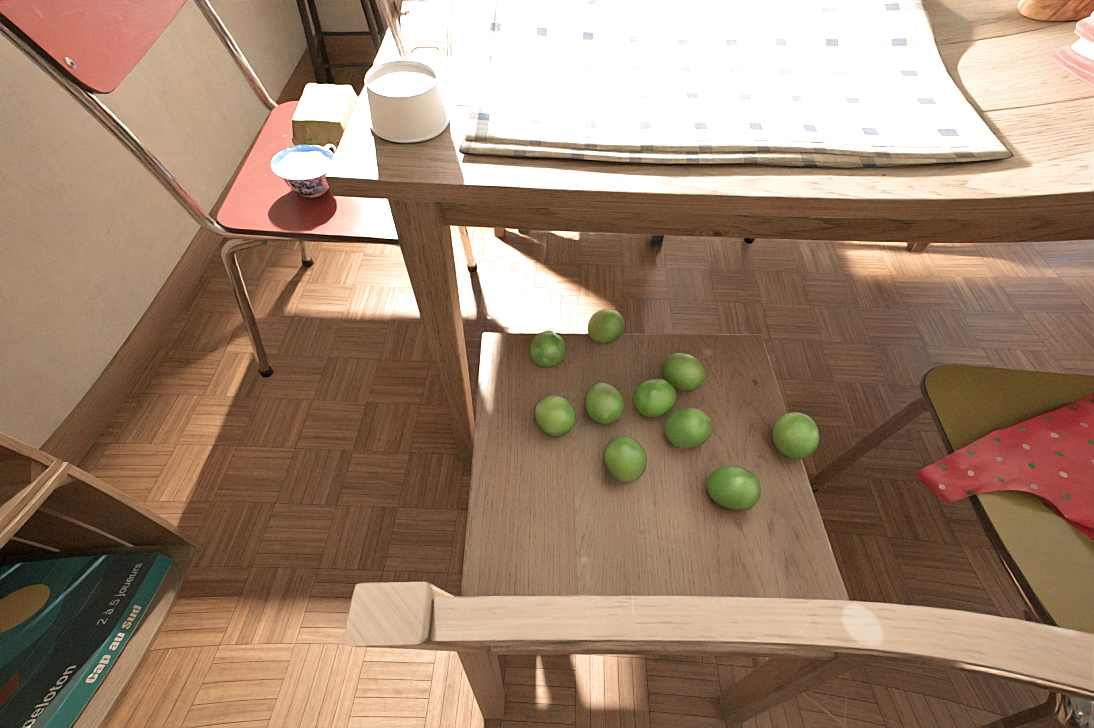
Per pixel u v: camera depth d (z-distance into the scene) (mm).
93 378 1215
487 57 695
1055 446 715
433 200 580
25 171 1098
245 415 1254
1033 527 682
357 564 1067
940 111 635
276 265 1532
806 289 1520
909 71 686
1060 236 669
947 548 1118
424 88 588
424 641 239
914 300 1502
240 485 1157
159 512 1125
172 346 1362
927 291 1522
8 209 1072
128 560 1012
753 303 1486
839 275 1553
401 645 249
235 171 1654
